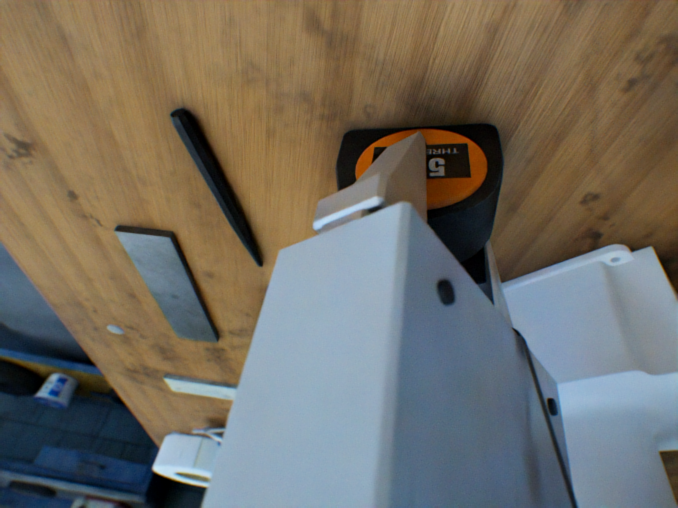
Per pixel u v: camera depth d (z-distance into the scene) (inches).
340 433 2.64
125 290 13.68
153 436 29.67
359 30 6.35
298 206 9.50
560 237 9.12
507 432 4.02
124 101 7.95
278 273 4.22
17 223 11.57
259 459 2.96
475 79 6.69
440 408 3.03
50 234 11.77
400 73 6.78
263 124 7.91
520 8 5.83
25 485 87.46
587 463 8.08
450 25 6.12
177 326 14.72
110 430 117.30
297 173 8.74
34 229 11.68
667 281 8.31
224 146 8.45
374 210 4.08
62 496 103.63
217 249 11.22
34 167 9.72
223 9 6.39
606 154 7.40
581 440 8.36
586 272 9.24
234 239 10.78
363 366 2.82
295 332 3.50
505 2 5.79
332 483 2.47
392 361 2.72
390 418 2.51
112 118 8.30
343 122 7.64
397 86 6.96
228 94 7.52
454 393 3.28
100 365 19.65
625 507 7.49
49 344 112.64
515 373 4.72
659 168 7.47
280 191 9.22
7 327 107.39
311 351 3.24
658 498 7.68
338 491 2.42
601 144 7.26
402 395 2.65
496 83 6.69
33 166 9.70
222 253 11.33
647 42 5.93
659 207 8.13
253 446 3.07
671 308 7.99
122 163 9.22
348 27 6.34
